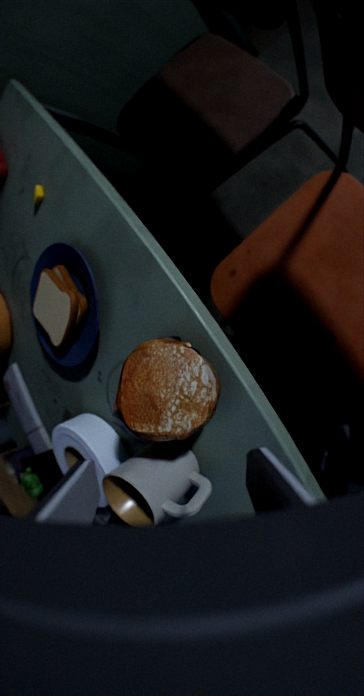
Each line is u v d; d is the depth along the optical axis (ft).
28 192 1.303
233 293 1.766
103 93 1.884
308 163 2.273
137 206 3.702
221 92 1.326
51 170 1.140
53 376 1.560
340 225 1.254
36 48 1.106
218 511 1.072
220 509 1.062
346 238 1.258
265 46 1.870
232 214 2.968
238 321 1.799
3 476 3.017
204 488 0.900
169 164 1.738
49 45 1.136
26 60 1.166
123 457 1.271
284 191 2.537
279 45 1.778
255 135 1.342
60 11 0.872
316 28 1.419
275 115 1.215
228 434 0.943
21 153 1.277
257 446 0.886
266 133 1.323
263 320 1.696
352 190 1.145
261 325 1.713
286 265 1.513
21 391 1.846
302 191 1.313
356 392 1.444
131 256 0.986
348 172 2.067
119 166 3.008
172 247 3.569
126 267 1.014
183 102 1.497
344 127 0.789
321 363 1.541
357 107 0.552
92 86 1.747
